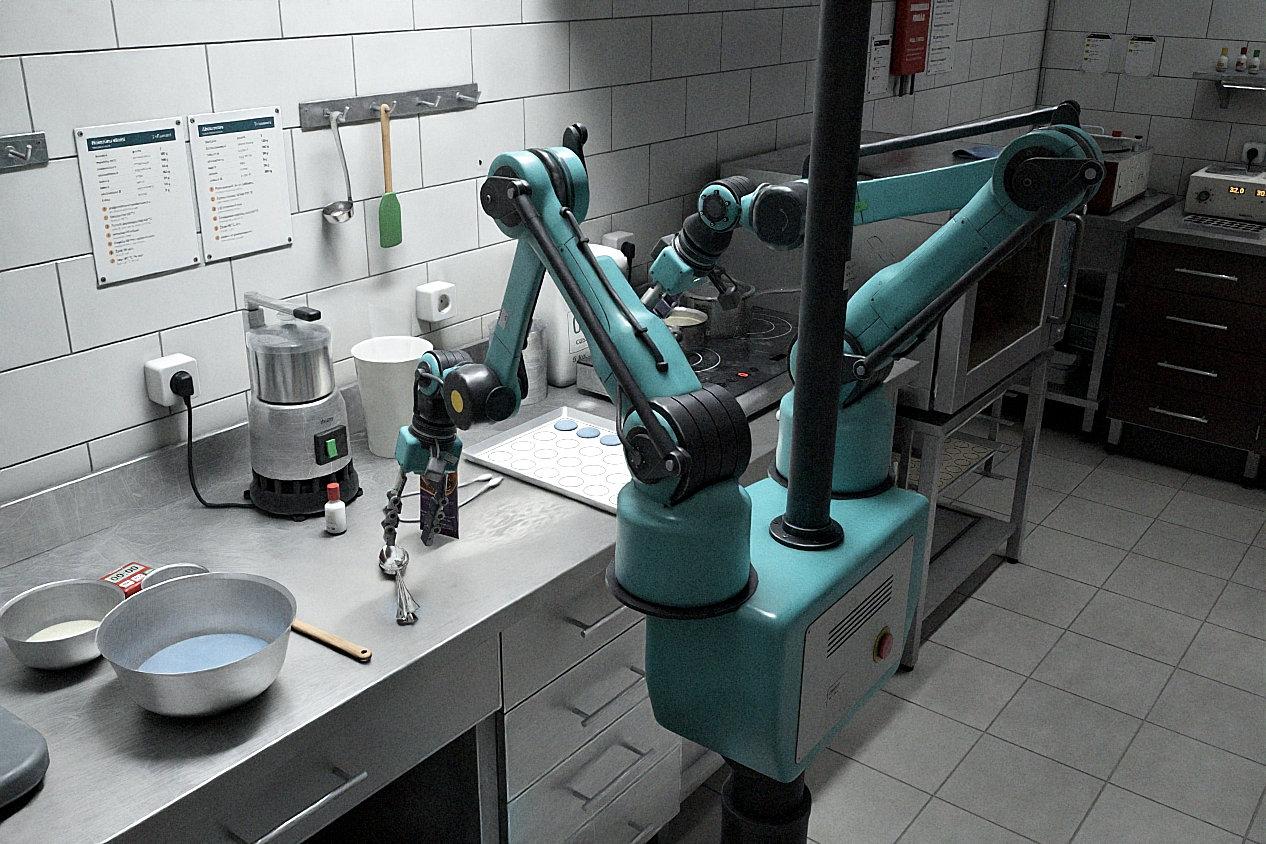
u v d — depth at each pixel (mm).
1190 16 4497
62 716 1474
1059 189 1227
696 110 3017
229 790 1393
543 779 1975
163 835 1331
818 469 1363
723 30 3028
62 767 1384
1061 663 3207
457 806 1997
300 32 2032
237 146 1984
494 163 1357
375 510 2017
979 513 4049
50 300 1795
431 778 2021
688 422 1200
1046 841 2567
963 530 3615
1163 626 3390
